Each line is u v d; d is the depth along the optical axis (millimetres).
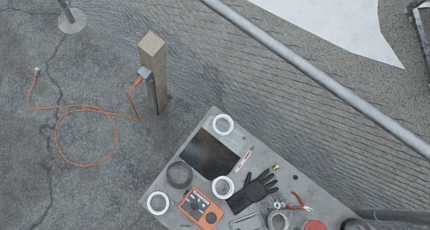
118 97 3038
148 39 1803
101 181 2830
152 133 2944
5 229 2726
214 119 2028
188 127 2958
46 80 3087
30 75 3102
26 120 2982
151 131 2949
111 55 3155
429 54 3025
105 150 2904
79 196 2796
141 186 2817
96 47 3179
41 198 2793
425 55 3032
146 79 2018
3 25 3249
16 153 2900
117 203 2779
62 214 2757
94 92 3053
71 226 2731
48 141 2928
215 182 1922
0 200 2790
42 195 2800
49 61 3140
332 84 1213
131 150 2903
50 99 3036
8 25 3248
